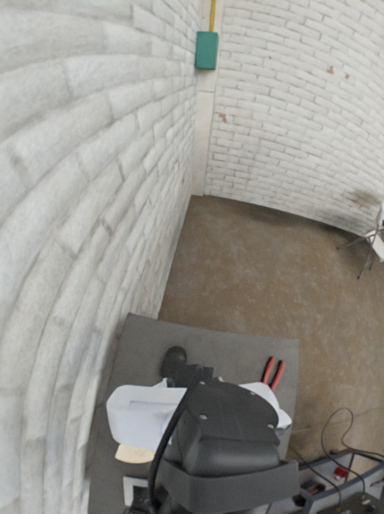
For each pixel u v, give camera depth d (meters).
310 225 1.963
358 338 1.208
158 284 1.164
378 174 1.136
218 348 0.472
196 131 1.399
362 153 1.063
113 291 0.505
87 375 0.374
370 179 1.237
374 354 1.092
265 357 0.457
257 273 1.569
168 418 0.131
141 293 0.819
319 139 1.168
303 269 1.610
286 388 0.403
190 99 0.930
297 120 1.100
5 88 0.063
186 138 1.107
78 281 0.328
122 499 0.188
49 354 0.241
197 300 1.419
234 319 1.344
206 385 0.096
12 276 0.166
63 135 0.192
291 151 1.380
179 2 0.207
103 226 0.398
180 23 0.316
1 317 0.146
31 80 0.087
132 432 0.120
